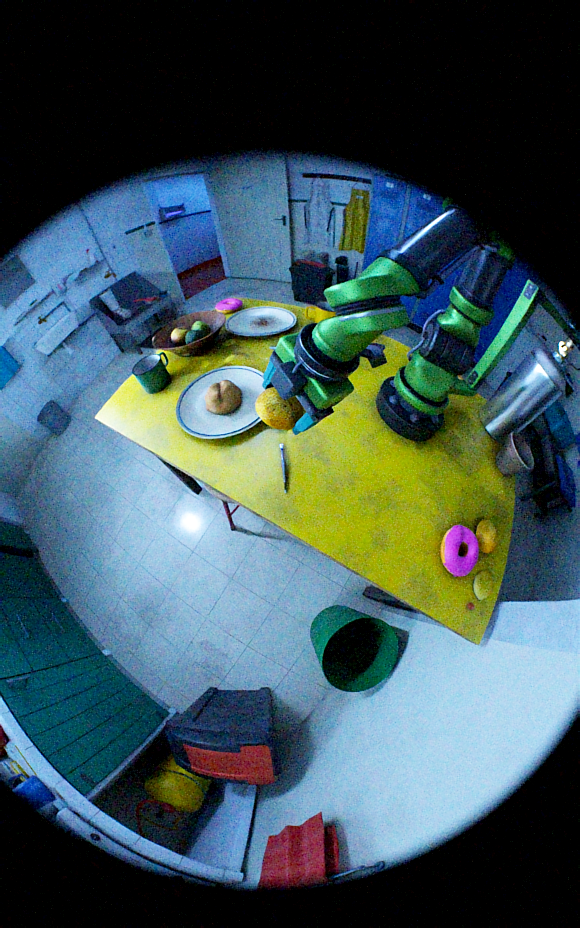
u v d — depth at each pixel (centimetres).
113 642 106.8
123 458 135.8
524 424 28.8
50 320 81.6
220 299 186.8
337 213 70.4
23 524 127.5
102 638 107.6
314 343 17.3
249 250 153.4
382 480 41.0
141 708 77.4
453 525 37.4
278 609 106.3
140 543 120.0
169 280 150.8
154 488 127.5
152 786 44.3
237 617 106.8
